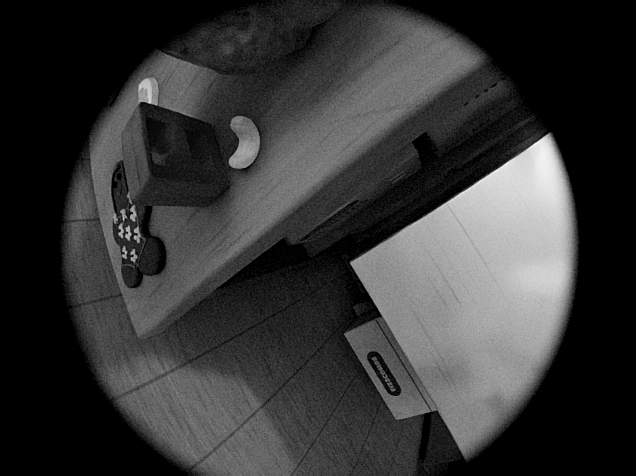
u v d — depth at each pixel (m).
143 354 0.291
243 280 0.359
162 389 0.287
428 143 0.381
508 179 0.131
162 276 0.201
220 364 0.373
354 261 0.188
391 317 0.179
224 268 0.163
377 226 0.816
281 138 0.121
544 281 0.126
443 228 0.154
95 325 0.258
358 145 0.103
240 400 0.365
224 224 0.151
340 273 0.891
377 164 0.125
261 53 0.084
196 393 0.319
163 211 0.187
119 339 0.276
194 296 0.193
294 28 0.080
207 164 0.139
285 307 0.565
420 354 0.171
